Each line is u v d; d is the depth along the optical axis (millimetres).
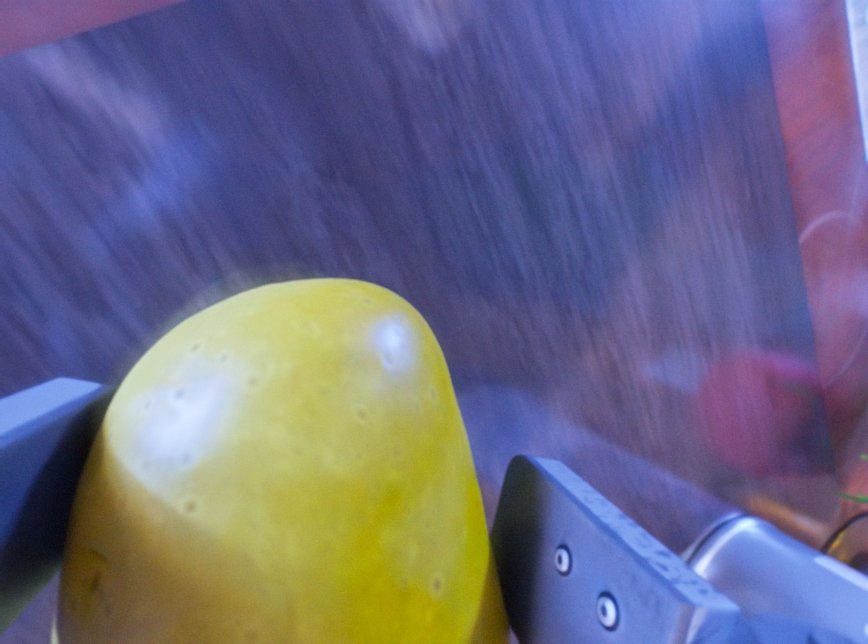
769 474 154
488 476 105
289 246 80
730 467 144
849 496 168
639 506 129
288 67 76
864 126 149
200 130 72
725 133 121
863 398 177
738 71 119
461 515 53
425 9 83
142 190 70
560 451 113
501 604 60
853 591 119
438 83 86
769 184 131
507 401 104
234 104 73
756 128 126
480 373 100
